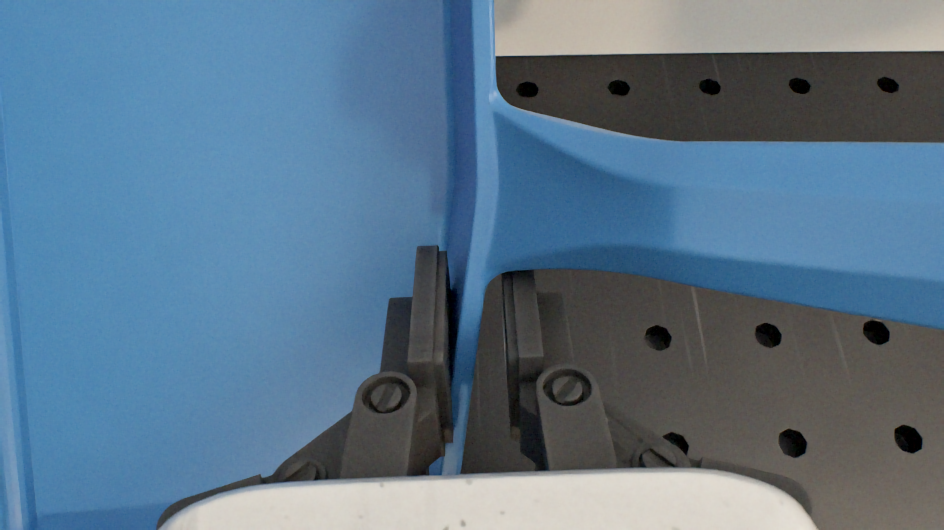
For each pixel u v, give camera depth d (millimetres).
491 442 300
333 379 209
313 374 209
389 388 139
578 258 140
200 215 200
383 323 205
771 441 299
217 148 196
